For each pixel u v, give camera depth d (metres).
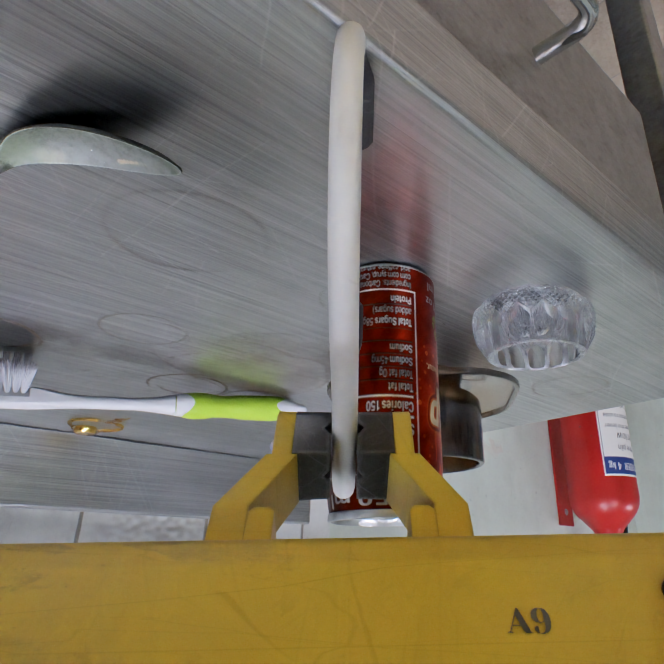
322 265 0.302
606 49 1.258
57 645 0.098
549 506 1.328
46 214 0.257
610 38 1.232
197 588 0.108
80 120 0.204
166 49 0.177
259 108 0.200
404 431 0.157
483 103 0.220
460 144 0.218
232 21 0.168
